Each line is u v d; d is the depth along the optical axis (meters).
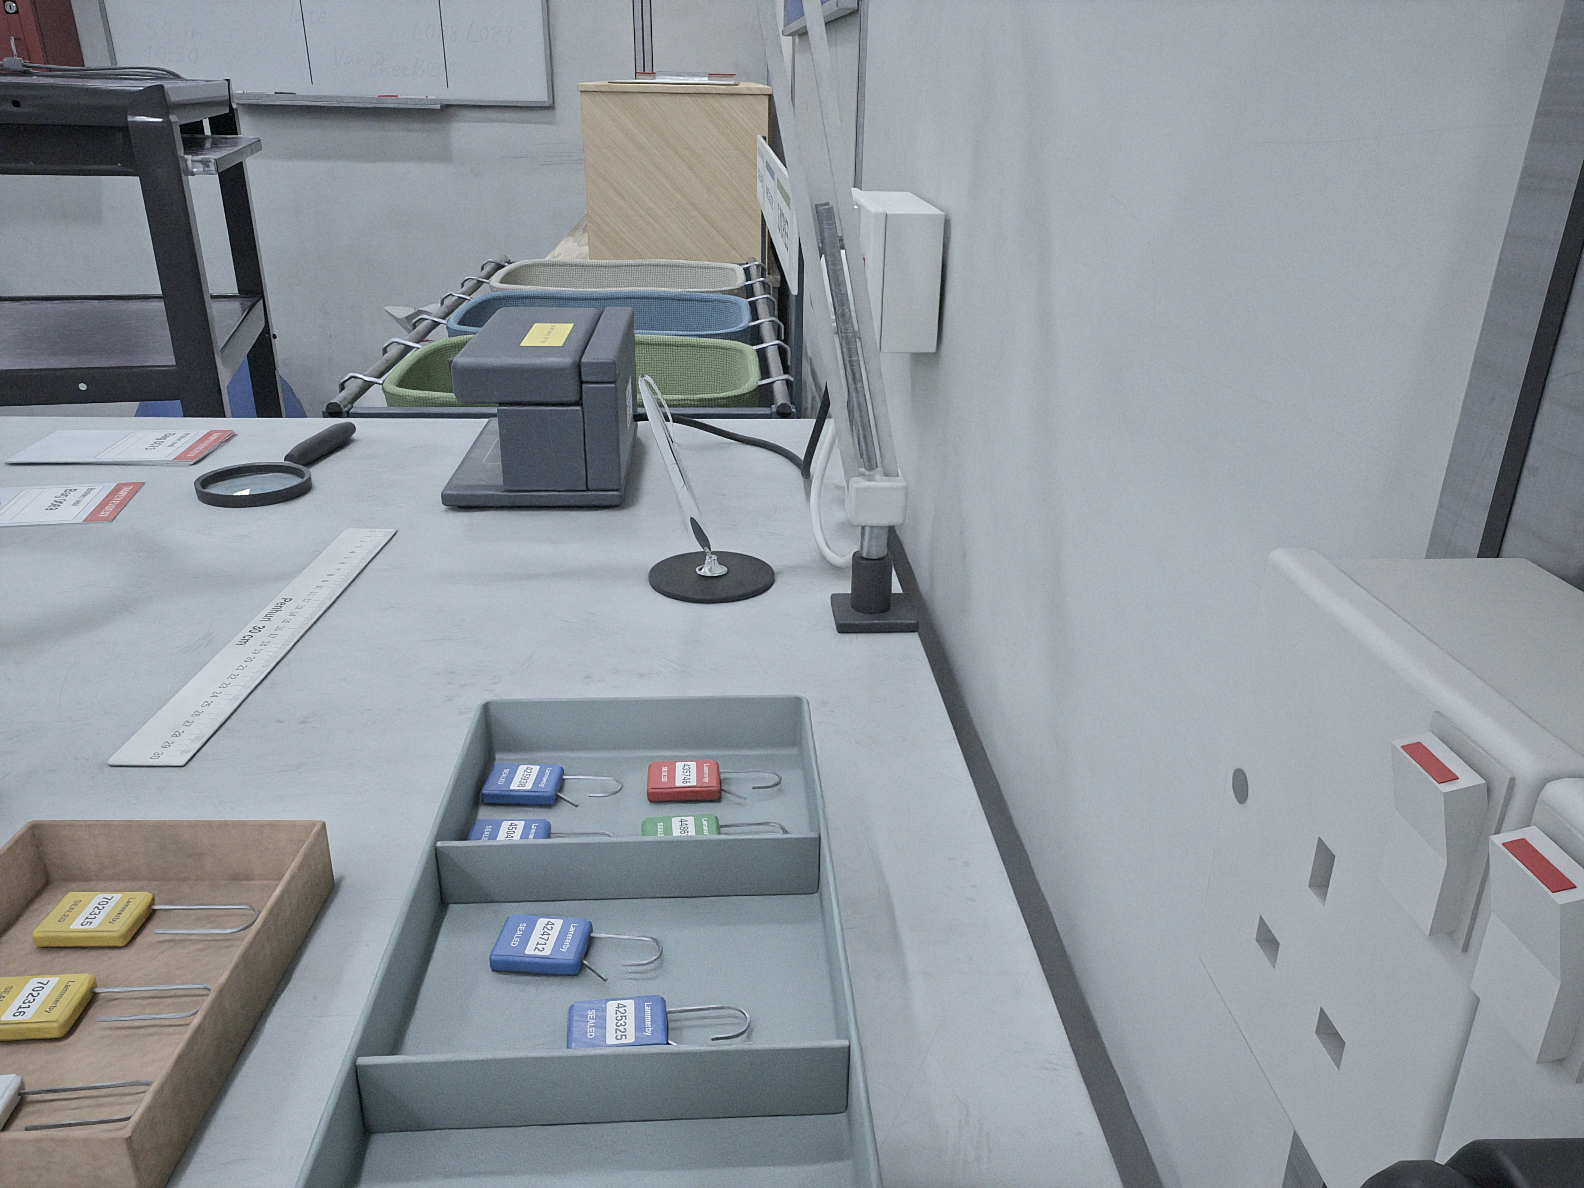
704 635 0.698
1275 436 0.308
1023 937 0.457
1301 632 0.194
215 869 0.475
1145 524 0.401
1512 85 0.219
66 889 0.473
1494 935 0.142
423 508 0.893
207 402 1.866
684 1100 0.369
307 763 0.564
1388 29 0.258
